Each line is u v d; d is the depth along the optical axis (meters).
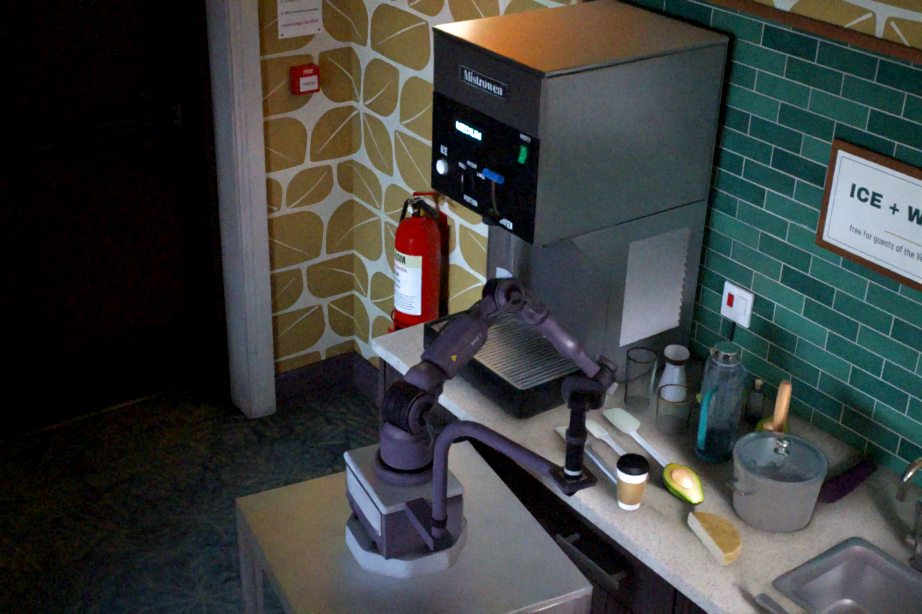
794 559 2.370
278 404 4.456
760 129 2.712
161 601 3.551
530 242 2.568
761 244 2.793
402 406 2.294
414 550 2.371
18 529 3.819
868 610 2.445
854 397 2.682
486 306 2.414
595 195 2.613
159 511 3.923
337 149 4.198
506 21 2.724
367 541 2.403
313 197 4.216
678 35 2.670
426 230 3.774
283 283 4.280
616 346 2.853
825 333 2.704
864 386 2.652
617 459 2.650
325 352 4.515
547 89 2.416
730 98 2.761
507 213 2.599
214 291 4.300
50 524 3.846
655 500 2.524
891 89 2.414
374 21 3.918
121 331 4.360
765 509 2.417
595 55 2.508
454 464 2.725
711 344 3.007
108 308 4.294
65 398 4.328
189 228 4.302
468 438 2.862
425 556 2.369
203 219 4.220
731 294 2.891
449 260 3.904
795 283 2.739
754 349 2.892
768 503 2.407
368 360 4.524
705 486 2.573
